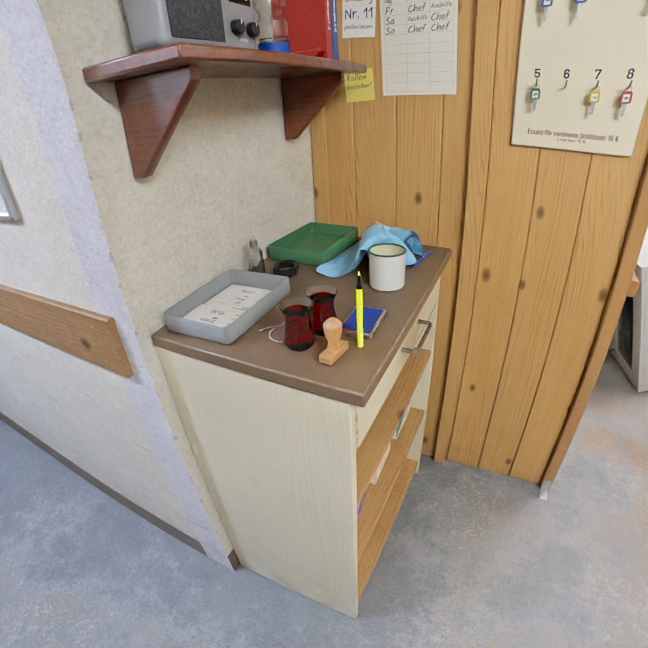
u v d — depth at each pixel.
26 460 1.697
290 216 1.192
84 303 0.796
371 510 1.083
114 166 0.630
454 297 1.279
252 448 0.828
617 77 0.781
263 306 0.809
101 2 0.533
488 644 1.019
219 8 0.594
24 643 1.053
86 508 1.480
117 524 1.422
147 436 0.982
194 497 1.052
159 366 0.830
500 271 1.167
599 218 0.961
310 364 0.673
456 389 1.426
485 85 0.909
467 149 1.034
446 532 1.366
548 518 1.362
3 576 1.224
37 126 0.589
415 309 0.819
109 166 0.621
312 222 1.242
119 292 0.710
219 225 0.917
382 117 1.088
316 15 0.824
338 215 1.314
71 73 0.520
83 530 1.391
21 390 1.405
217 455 0.918
